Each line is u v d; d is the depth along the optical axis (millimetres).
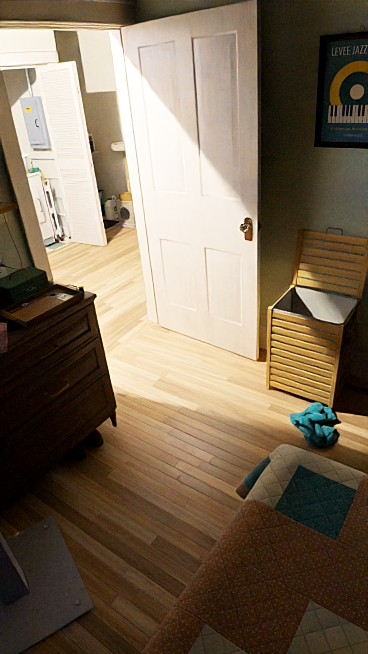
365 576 1044
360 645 911
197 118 2290
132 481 2090
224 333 2928
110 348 3161
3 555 1481
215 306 2866
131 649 1444
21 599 1611
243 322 2765
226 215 2463
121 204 5676
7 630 1513
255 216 2339
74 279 4348
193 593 1051
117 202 5703
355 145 2013
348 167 2097
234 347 2927
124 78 2504
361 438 2194
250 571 1083
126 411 2542
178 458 2194
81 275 4423
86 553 1777
